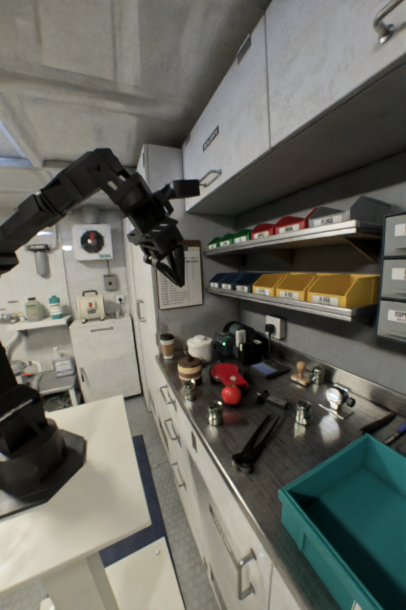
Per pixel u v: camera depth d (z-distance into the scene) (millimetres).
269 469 393
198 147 764
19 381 1650
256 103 455
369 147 422
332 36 279
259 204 886
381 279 380
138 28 461
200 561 828
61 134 842
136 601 691
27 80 545
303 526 241
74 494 347
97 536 283
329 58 290
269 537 278
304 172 563
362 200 409
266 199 817
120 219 2122
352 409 543
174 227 268
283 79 376
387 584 210
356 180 532
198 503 678
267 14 379
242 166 540
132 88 646
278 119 406
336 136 388
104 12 416
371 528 270
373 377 556
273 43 380
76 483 369
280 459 414
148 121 828
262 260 950
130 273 1748
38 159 954
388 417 481
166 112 749
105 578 539
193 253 1013
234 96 524
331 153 455
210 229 1046
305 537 247
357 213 406
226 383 683
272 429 489
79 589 429
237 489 356
